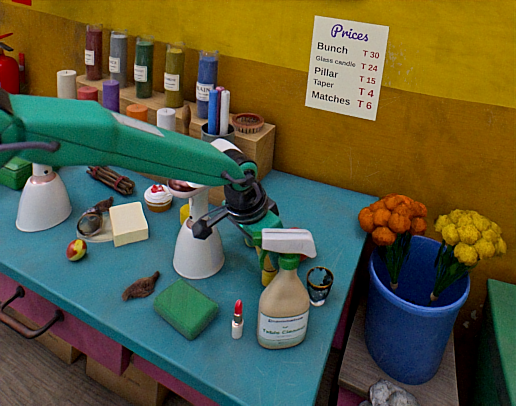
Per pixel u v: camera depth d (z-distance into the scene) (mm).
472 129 880
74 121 316
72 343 565
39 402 795
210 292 583
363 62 954
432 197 922
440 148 908
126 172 911
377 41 939
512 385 601
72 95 1062
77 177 845
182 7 1120
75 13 1291
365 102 960
